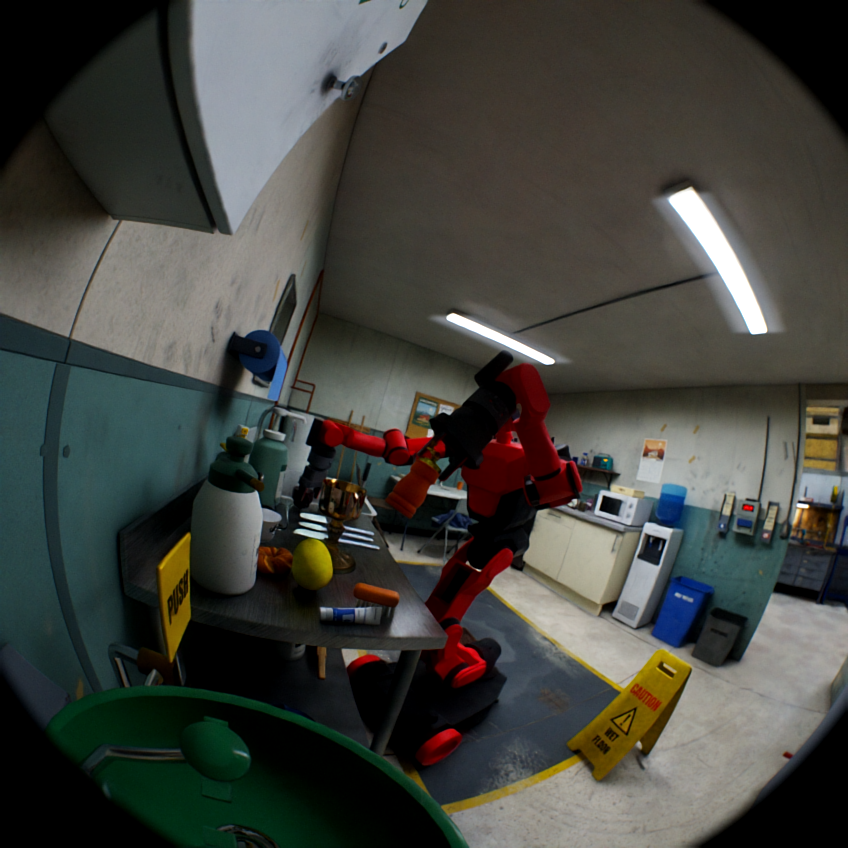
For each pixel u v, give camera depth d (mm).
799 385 1350
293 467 2945
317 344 3464
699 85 255
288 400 3308
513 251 1599
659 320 1716
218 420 825
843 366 790
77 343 166
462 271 1972
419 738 722
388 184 1253
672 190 739
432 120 820
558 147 809
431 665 1036
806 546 2156
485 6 272
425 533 4032
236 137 117
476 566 1080
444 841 65
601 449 3478
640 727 609
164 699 116
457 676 997
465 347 3571
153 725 91
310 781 130
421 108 764
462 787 568
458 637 933
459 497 3482
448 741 711
